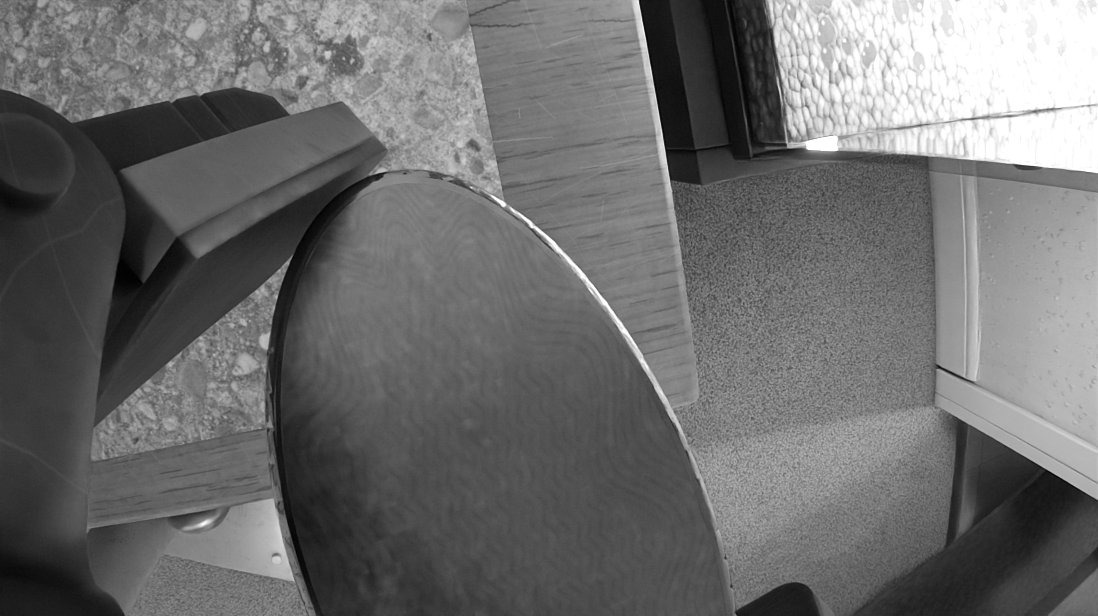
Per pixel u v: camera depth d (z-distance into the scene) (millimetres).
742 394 1153
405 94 195
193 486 210
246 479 213
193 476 209
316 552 54
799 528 1251
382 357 57
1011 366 1015
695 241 1073
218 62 182
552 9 198
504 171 207
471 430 59
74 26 168
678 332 230
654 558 62
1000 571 1212
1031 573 1247
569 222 214
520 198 210
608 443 62
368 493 56
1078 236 809
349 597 54
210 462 210
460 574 57
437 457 58
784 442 1194
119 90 177
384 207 59
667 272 224
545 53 201
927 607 1180
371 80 192
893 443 1251
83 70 172
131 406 199
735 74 276
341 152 53
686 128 303
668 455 64
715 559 64
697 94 293
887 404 1224
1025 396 987
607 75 206
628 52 206
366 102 194
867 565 1319
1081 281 819
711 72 292
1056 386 906
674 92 306
